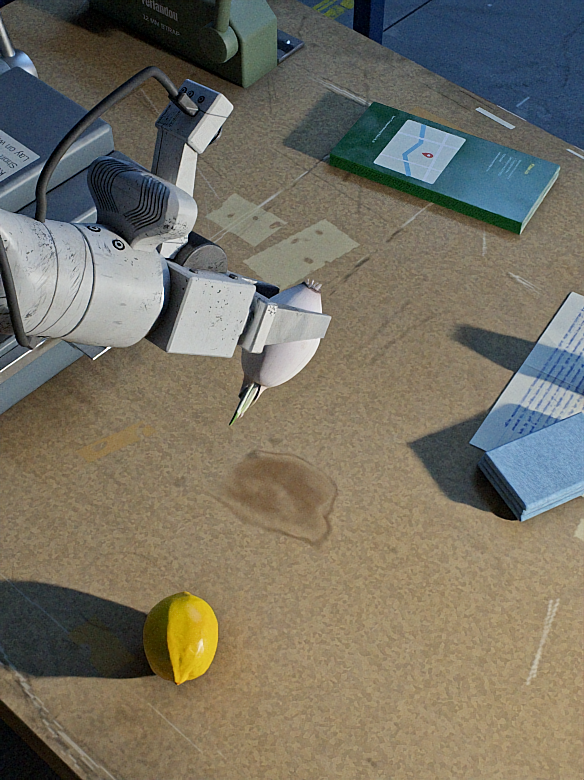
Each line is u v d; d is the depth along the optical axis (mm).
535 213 1246
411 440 1063
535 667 928
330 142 1314
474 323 1150
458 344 1133
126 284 755
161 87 1372
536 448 1032
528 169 1265
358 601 962
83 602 960
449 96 1366
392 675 923
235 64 1355
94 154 1056
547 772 876
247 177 1278
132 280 758
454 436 1066
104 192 784
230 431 1067
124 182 770
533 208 1234
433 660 931
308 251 1209
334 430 1069
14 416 1076
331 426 1072
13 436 1062
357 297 1170
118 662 928
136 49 1416
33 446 1055
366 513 1014
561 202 1257
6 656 930
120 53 1411
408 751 885
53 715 901
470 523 1009
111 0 1401
